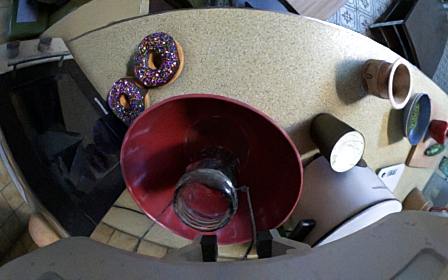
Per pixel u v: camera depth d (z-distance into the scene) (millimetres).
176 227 285
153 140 280
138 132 222
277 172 271
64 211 141
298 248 62
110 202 216
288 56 267
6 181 208
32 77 166
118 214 484
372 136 295
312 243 205
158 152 308
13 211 211
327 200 225
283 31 250
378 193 167
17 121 119
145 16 263
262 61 278
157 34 244
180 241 429
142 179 274
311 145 329
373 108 269
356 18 788
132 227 447
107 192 223
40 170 135
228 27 261
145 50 252
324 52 250
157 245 422
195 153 367
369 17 742
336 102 284
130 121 314
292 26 243
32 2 168
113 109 305
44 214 135
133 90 281
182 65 283
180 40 280
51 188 140
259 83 295
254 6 738
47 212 124
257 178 327
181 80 311
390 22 529
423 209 225
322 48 248
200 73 302
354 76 254
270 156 289
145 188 278
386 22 575
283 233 354
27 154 123
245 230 278
